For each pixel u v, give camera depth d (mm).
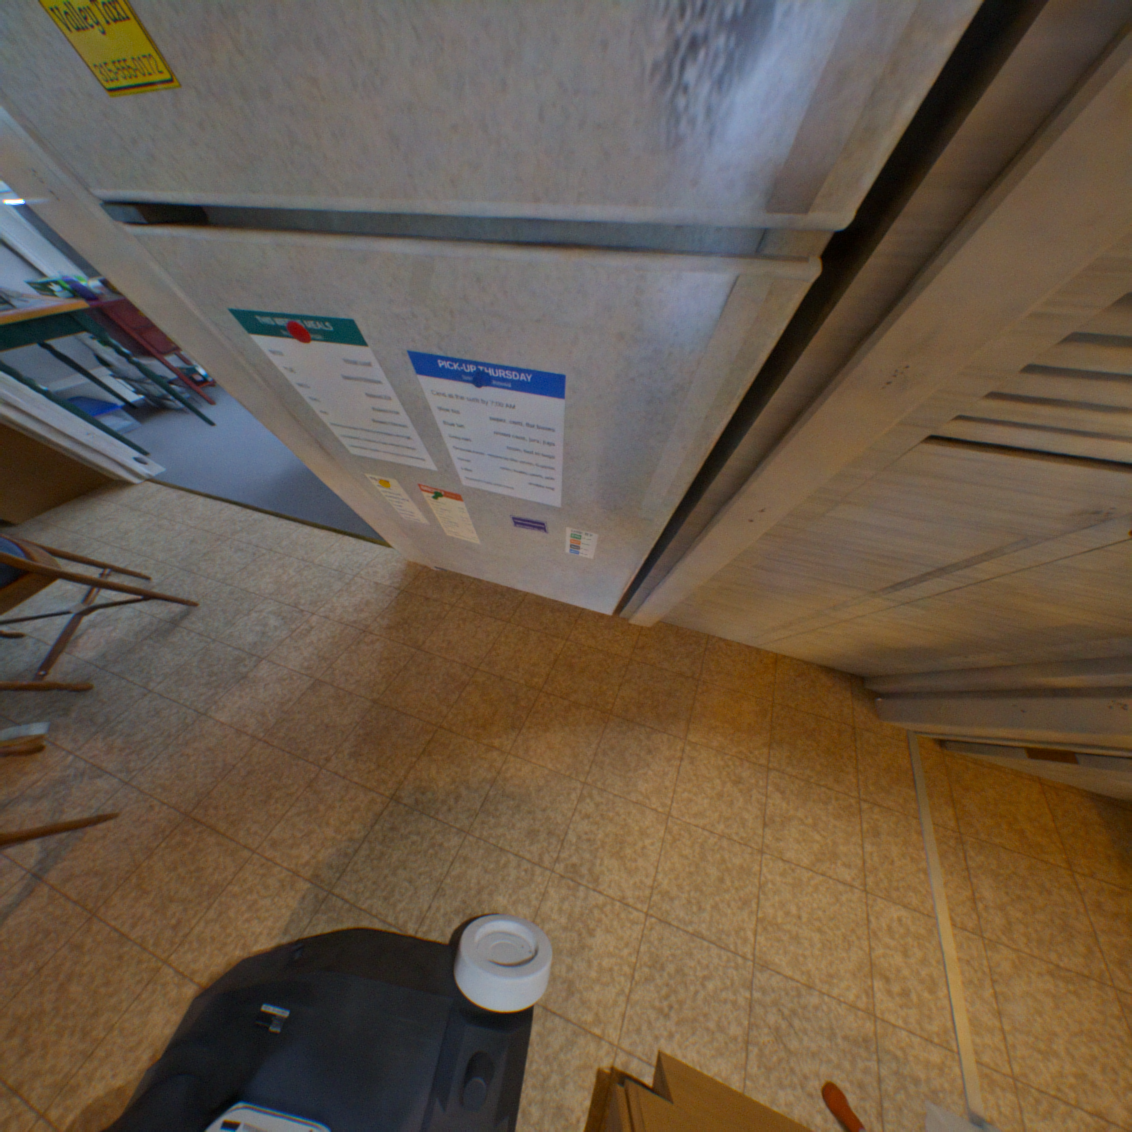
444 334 358
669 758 949
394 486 736
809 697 1058
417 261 300
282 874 794
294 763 939
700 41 166
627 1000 676
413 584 1335
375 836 839
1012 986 689
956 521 447
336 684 1081
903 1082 617
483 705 1040
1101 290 236
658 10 162
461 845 828
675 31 166
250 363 506
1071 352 273
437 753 956
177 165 290
